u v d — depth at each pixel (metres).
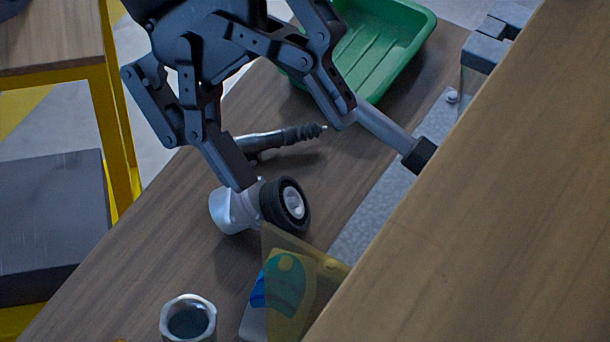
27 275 2.071
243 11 0.732
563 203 0.448
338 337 0.417
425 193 0.451
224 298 1.269
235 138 1.347
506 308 0.423
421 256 0.435
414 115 1.404
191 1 0.744
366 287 0.428
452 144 0.464
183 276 1.284
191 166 1.366
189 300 1.152
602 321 0.419
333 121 0.730
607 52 0.489
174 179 1.356
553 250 0.436
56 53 1.598
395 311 0.423
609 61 0.486
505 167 0.457
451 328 0.419
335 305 0.424
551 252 0.436
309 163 1.367
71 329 1.250
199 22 0.747
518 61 0.487
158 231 1.317
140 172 2.493
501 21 1.207
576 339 0.416
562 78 0.482
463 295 0.426
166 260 1.296
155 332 1.247
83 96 2.610
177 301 1.150
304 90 1.427
